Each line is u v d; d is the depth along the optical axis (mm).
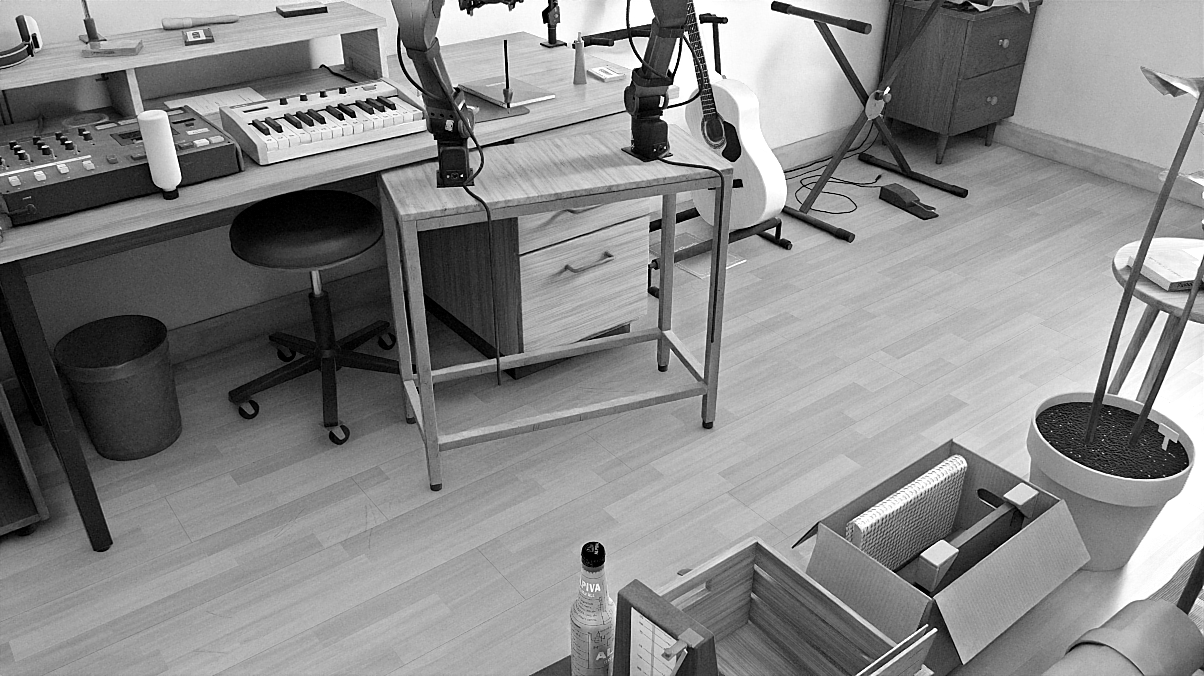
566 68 2664
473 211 1997
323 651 1900
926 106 4026
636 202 2624
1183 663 1735
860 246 3434
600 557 1103
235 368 2758
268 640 1922
